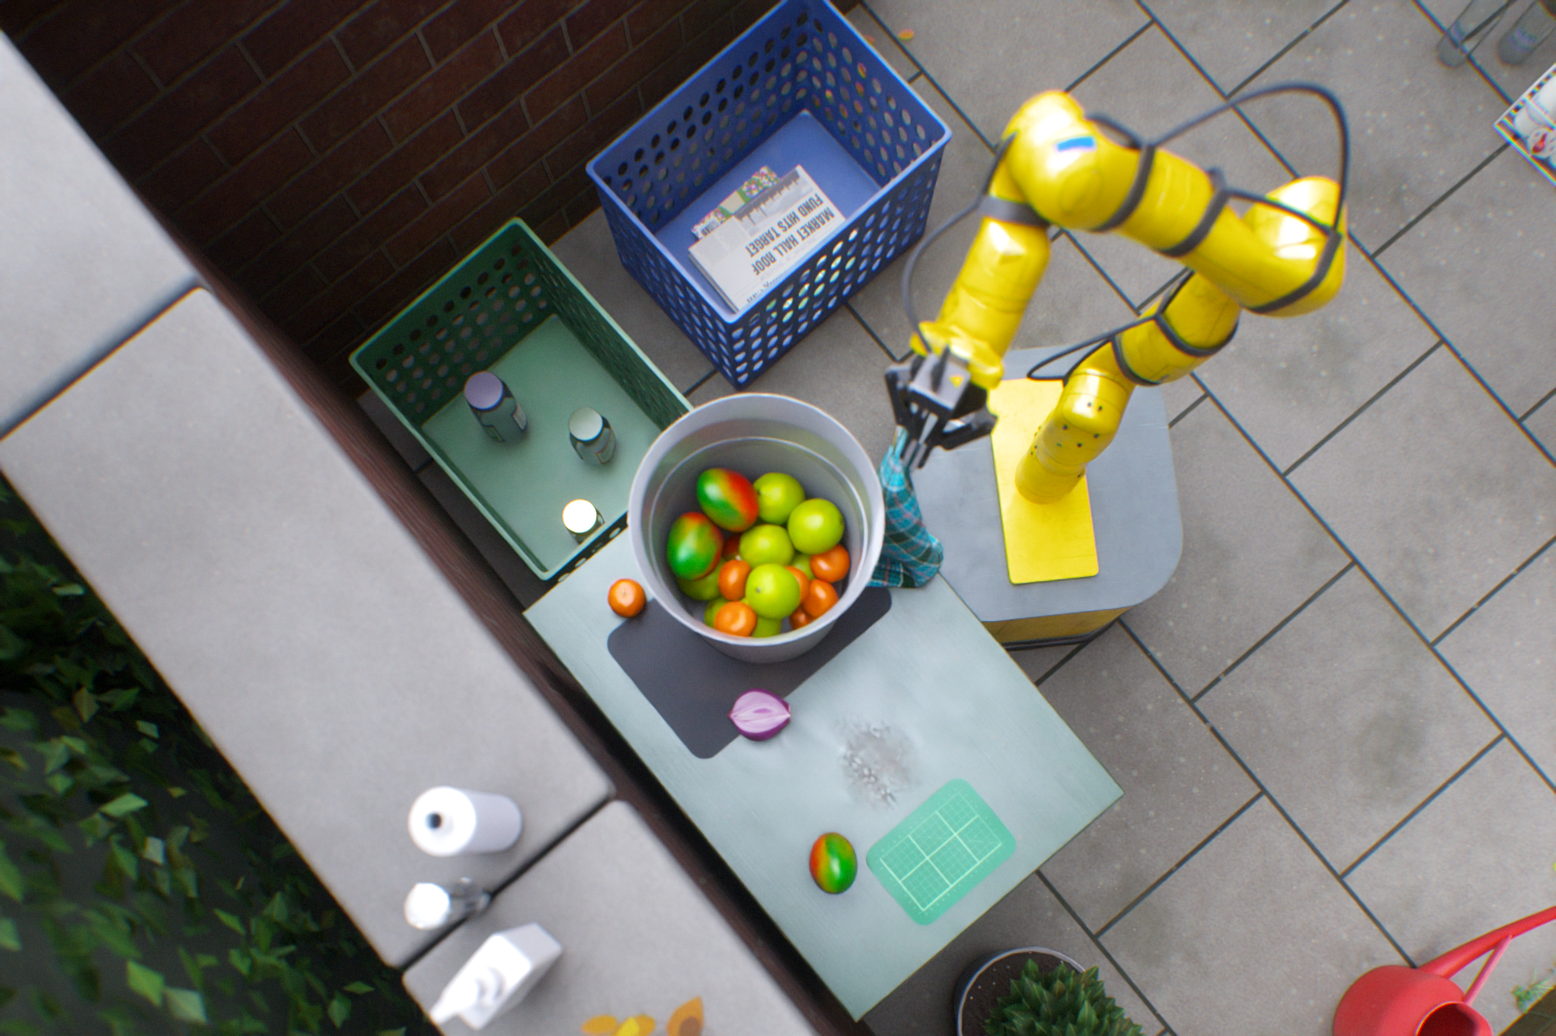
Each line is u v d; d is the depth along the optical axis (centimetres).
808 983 154.1
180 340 96.5
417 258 179.2
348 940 130.4
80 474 95.6
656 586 109.4
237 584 94.8
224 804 114.8
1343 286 200.7
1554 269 200.9
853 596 108.4
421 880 92.8
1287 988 190.9
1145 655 195.5
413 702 94.0
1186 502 197.7
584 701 167.8
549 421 198.7
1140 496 167.3
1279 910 192.0
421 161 161.9
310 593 94.7
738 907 144.8
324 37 133.8
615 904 92.6
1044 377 132.6
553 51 161.8
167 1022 88.5
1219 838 193.0
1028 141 79.6
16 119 98.2
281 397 96.2
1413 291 200.6
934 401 86.0
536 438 198.5
